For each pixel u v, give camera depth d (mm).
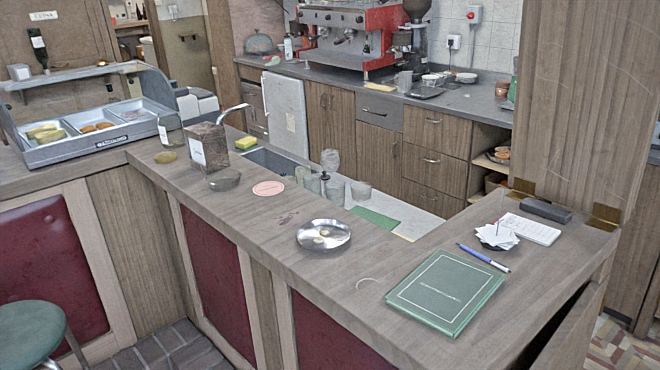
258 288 1461
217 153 1471
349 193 1732
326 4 3188
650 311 2070
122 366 2014
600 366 2031
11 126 1498
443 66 3159
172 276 2151
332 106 3272
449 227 1128
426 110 2647
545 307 868
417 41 2956
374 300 906
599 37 945
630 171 1020
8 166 1609
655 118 968
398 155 2941
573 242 1047
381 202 1658
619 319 2270
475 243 1062
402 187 3014
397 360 814
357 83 3074
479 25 2865
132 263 1992
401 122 2825
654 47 882
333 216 1201
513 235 1051
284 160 2089
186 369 1983
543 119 1119
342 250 1063
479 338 806
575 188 1138
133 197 1900
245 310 1647
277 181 1401
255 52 3929
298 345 1387
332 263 1020
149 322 2147
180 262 2038
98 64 3229
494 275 935
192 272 1988
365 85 2977
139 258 2007
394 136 2911
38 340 1285
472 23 2896
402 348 795
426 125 2684
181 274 2094
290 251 1069
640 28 885
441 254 1007
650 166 1874
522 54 1085
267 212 1236
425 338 812
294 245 1090
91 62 3311
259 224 1183
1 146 1794
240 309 1667
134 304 2063
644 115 948
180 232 1913
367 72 3061
